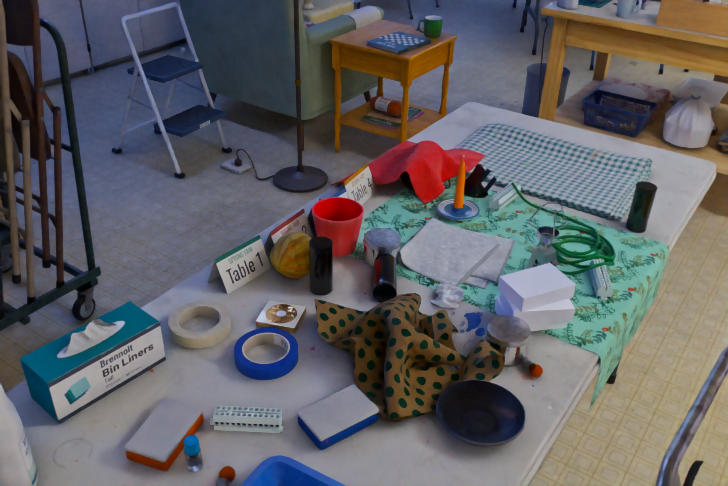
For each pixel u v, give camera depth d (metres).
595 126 3.339
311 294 1.413
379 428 1.120
